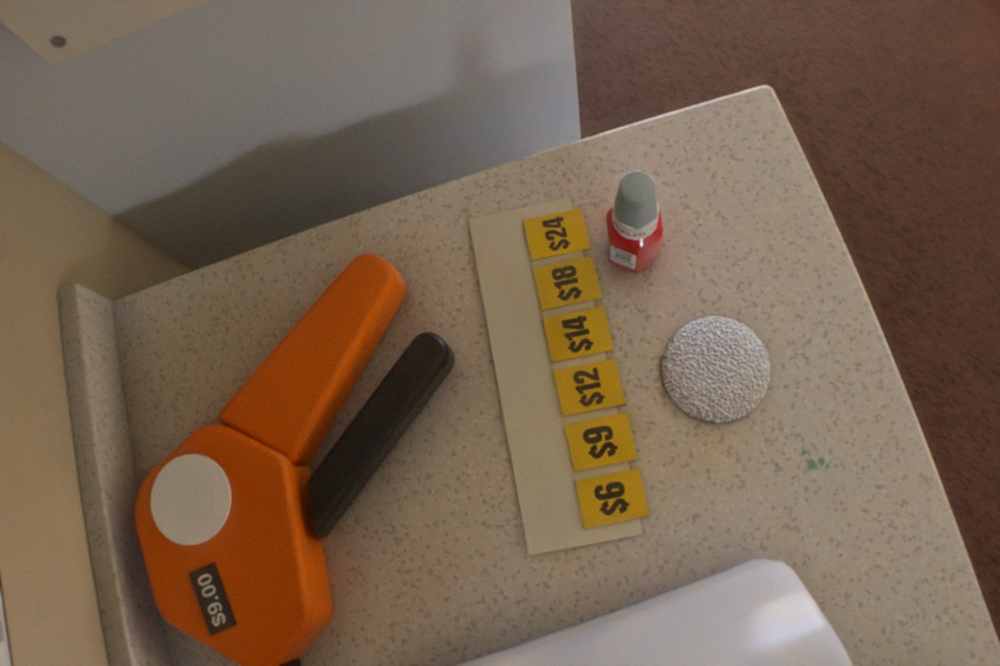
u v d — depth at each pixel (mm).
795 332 391
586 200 424
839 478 370
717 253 407
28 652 309
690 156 423
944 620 345
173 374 432
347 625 384
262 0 367
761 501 372
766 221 408
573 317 406
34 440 360
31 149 414
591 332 403
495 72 487
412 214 436
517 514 387
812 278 396
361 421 380
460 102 509
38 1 312
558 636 342
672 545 373
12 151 407
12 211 394
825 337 388
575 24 1491
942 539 355
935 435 1207
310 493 375
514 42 462
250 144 482
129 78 388
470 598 380
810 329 390
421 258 429
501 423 400
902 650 345
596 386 396
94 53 362
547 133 581
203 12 362
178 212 531
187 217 541
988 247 1270
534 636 371
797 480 372
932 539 356
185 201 521
